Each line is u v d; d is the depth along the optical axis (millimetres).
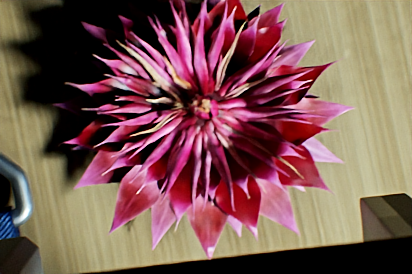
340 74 295
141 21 282
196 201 277
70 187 289
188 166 277
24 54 290
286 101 275
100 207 289
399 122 295
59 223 288
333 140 294
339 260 73
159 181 274
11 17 290
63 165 289
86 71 290
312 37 294
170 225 282
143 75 266
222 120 269
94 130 271
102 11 291
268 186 278
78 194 289
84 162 289
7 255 129
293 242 292
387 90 295
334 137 294
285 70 275
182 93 268
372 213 129
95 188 289
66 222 288
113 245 289
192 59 270
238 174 266
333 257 74
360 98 295
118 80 268
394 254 73
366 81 295
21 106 289
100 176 276
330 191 275
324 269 72
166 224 281
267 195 278
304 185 274
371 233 132
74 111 277
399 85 295
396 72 295
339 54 295
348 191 293
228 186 256
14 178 278
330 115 281
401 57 296
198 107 261
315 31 295
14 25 290
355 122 294
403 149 295
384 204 132
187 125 268
